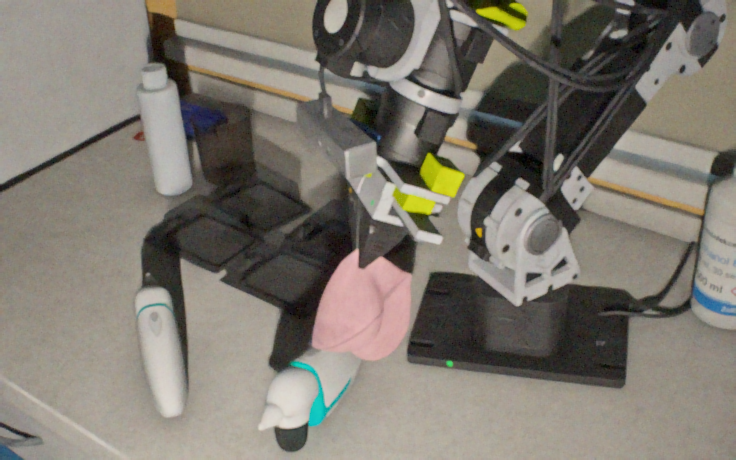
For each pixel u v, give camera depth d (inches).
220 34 52.67
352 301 30.40
